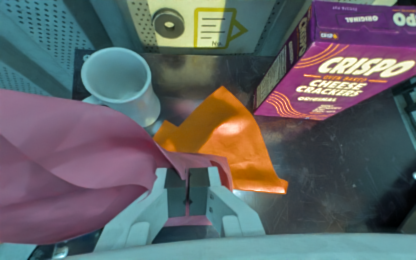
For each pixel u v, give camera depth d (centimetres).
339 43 23.9
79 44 44.8
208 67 45.7
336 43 23.9
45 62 54.6
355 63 26.8
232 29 44.7
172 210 9.1
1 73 52.4
